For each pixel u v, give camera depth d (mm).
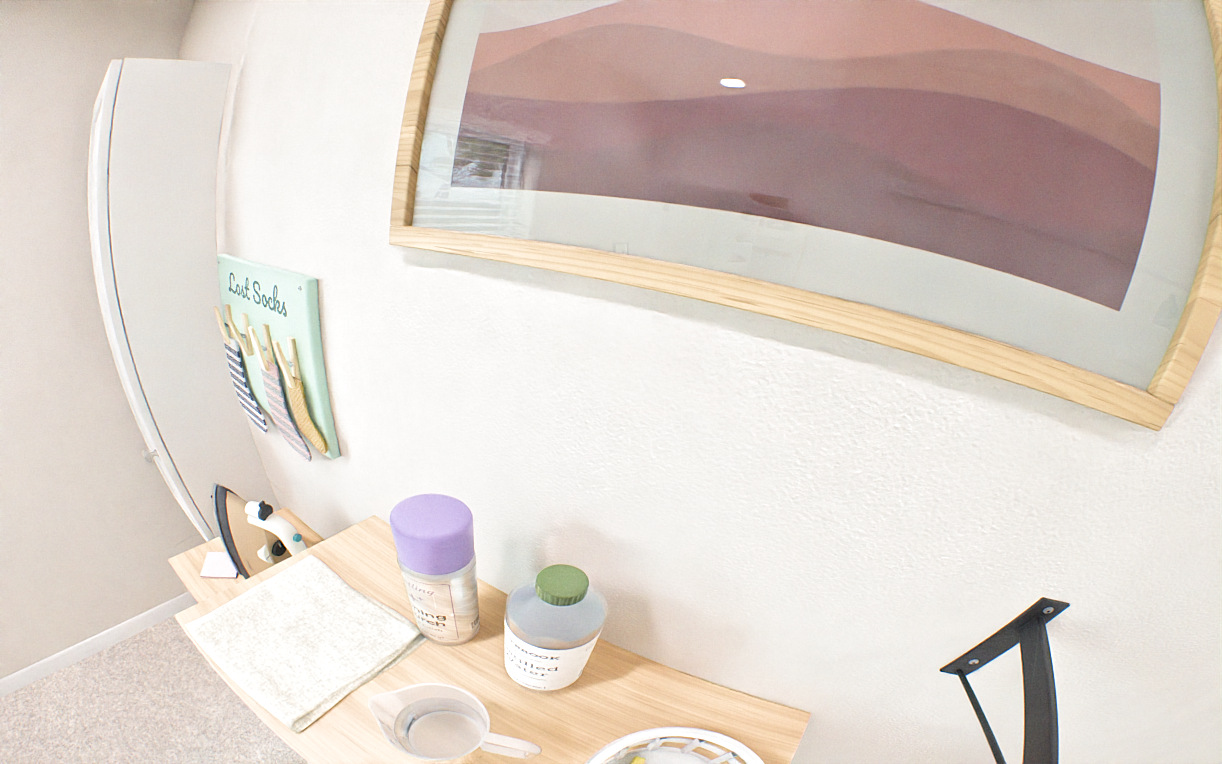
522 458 371
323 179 386
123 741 464
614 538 354
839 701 301
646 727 313
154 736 548
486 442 386
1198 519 117
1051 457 174
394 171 332
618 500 335
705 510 299
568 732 301
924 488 219
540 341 317
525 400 344
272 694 263
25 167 435
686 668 383
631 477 321
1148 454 139
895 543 237
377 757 235
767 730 305
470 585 352
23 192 460
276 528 575
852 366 221
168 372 597
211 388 682
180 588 1103
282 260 476
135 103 356
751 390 255
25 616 532
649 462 308
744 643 329
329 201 390
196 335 626
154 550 1011
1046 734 94
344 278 414
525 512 397
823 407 236
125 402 883
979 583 211
